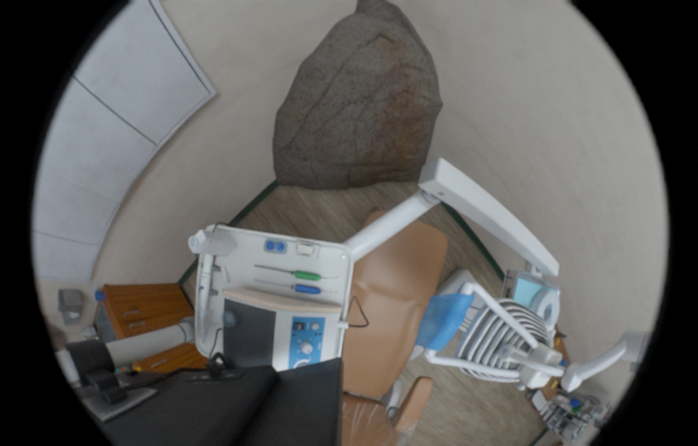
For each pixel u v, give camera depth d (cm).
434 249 102.4
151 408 9.1
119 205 50.6
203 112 64.2
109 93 19.7
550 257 48.3
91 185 30.9
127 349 17.5
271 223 160.2
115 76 17.6
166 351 82.7
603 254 47.2
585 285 65.5
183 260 130.3
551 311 51.8
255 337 31.4
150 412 8.3
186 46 33.9
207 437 7.5
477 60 54.6
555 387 91.7
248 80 68.3
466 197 35.7
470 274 143.6
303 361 33.0
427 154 134.6
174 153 66.9
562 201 63.0
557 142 49.5
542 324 24.6
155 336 26.6
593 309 61.3
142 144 45.7
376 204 163.6
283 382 21.4
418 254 101.8
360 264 102.9
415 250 101.9
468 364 24.0
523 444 113.7
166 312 106.7
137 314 78.3
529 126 57.7
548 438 89.9
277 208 162.1
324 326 35.7
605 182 34.7
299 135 108.0
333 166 129.0
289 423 12.5
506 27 31.8
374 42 71.1
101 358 10.1
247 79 67.4
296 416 13.6
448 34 53.4
